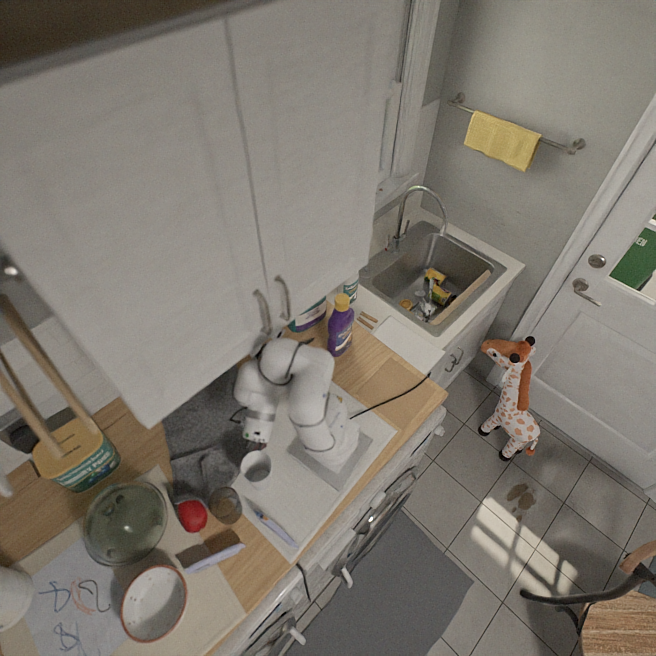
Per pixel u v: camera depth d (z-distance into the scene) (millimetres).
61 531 1184
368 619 1907
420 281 2282
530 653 1836
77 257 568
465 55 1655
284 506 1220
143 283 680
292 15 590
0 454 1223
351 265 1137
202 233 709
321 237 972
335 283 1130
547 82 1503
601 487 2259
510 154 1656
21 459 1290
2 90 412
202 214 686
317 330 1607
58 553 1151
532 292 2053
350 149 865
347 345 1522
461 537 2115
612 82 1368
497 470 2317
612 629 1512
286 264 920
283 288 964
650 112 1329
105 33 542
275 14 571
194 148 607
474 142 1737
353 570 2021
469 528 2140
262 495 1239
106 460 1225
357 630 1884
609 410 2121
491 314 2227
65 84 446
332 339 1459
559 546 2088
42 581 1111
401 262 2067
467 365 2729
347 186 931
